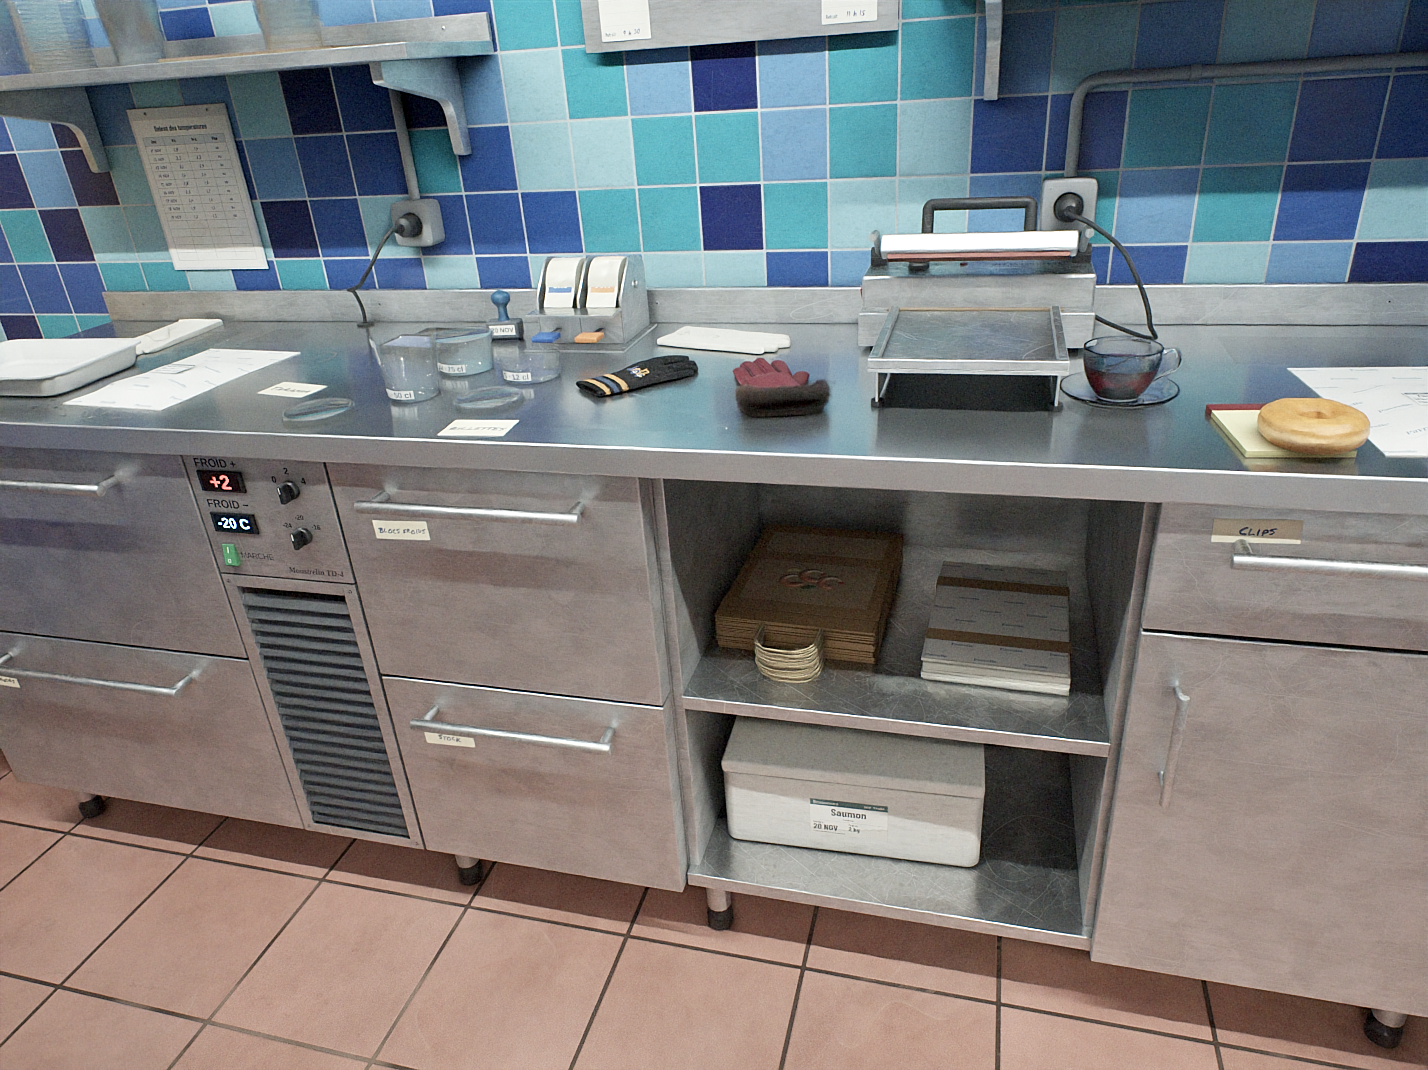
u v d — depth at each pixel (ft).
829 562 5.237
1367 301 4.592
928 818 4.833
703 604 4.821
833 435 3.807
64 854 6.231
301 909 5.684
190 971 5.338
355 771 5.288
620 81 5.114
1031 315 4.445
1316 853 3.903
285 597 4.854
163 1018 5.078
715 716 5.189
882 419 3.930
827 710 4.377
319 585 4.712
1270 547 3.405
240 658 5.121
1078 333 4.493
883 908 4.760
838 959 5.128
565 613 4.382
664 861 4.930
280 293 6.185
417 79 4.936
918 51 4.683
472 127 5.437
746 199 5.212
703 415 4.117
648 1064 4.665
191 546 4.826
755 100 4.978
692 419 4.081
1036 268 4.648
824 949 5.190
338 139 5.682
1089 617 4.919
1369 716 3.586
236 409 4.636
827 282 5.295
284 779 5.454
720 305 5.446
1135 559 3.715
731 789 5.053
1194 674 3.697
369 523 4.453
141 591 5.072
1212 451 3.422
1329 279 4.650
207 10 5.544
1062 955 5.058
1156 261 4.816
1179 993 4.816
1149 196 4.697
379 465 4.289
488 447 4.014
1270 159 4.497
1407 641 3.424
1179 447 3.473
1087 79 4.495
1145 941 4.335
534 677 4.606
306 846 6.150
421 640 4.694
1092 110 4.600
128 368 5.467
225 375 5.117
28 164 6.336
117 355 5.357
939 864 4.960
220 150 5.899
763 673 4.638
